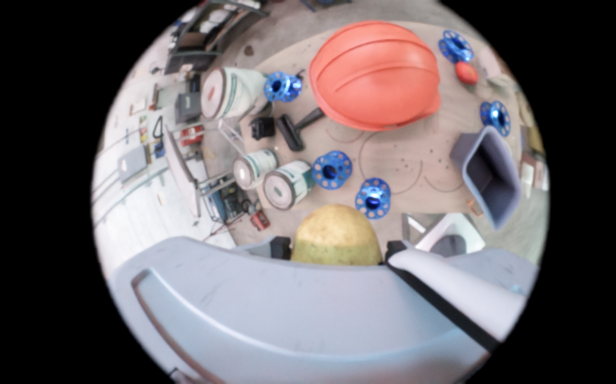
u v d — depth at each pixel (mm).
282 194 381
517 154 108
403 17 316
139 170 909
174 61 495
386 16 378
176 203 1664
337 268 50
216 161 1922
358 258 80
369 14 419
